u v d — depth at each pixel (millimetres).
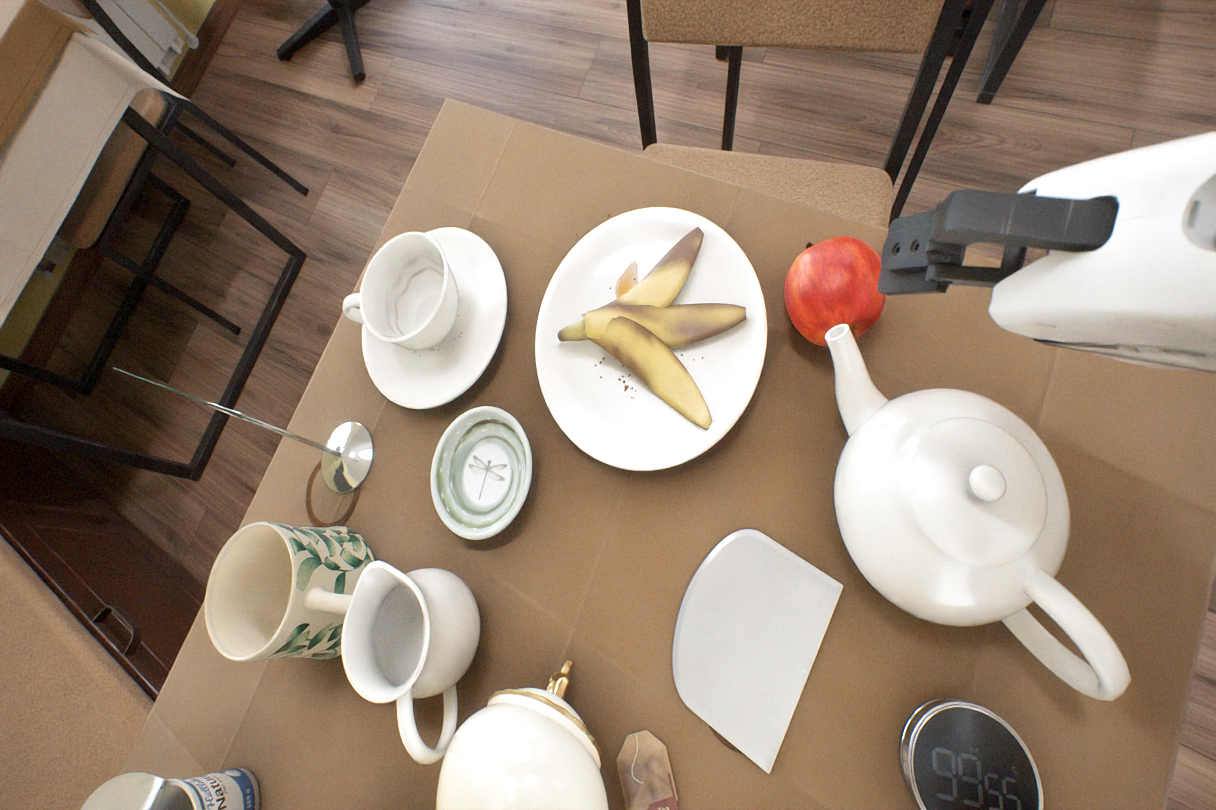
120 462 1335
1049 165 1116
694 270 447
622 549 417
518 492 439
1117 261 163
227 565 406
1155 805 299
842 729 348
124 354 1773
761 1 626
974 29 794
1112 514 338
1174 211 151
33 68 981
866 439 329
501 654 422
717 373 419
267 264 1691
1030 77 1174
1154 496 334
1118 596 327
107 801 379
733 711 366
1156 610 320
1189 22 1111
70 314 1894
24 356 1813
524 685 411
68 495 1433
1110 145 1093
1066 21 1183
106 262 1925
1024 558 279
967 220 183
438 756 349
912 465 298
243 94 1952
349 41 1790
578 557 425
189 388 1648
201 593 1324
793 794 347
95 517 1398
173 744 484
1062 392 362
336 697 452
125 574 1220
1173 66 1098
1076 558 337
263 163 1569
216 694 484
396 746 427
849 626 362
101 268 1924
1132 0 1155
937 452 295
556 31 1601
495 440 461
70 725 879
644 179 497
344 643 359
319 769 440
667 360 421
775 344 424
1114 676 259
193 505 1525
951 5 570
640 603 403
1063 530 285
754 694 365
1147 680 314
